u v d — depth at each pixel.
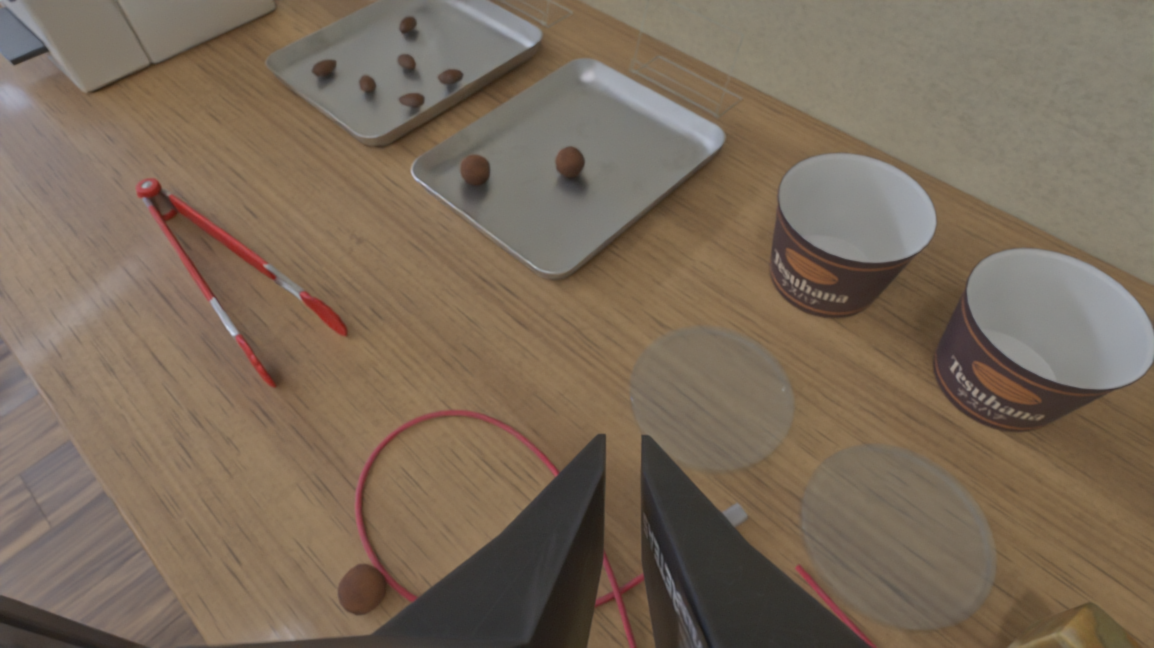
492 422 0.397
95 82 0.582
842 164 0.440
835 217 0.469
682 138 0.548
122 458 0.387
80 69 0.568
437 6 0.665
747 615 0.072
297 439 0.393
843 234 0.476
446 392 0.412
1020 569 0.349
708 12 0.582
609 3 0.656
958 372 0.386
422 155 0.510
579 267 0.460
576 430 0.397
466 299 0.454
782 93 0.579
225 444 0.392
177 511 0.368
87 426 0.399
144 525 0.364
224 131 0.558
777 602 0.074
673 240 0.485
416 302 0.453
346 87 0.589
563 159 0.504
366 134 0.552
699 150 0.539
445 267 0.471
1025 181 0.481
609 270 0.469
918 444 0.391
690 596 0.077
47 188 0.518
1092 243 0.475
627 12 0.647
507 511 0.368
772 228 0.492
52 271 0.469
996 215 0.499
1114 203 0.449
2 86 0.595
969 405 0.392
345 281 0.464
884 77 0.508
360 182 0.522
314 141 0.550
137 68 0.601
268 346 0.432
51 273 0.468
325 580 0.347
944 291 0.457
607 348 0.431
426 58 0.614
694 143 0.543
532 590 0.076
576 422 0.400
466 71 0.602
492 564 0.081
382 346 0.432
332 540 0.359
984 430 0.396
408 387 0.414
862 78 0.520
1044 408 0.360
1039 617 0.335
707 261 0.473
